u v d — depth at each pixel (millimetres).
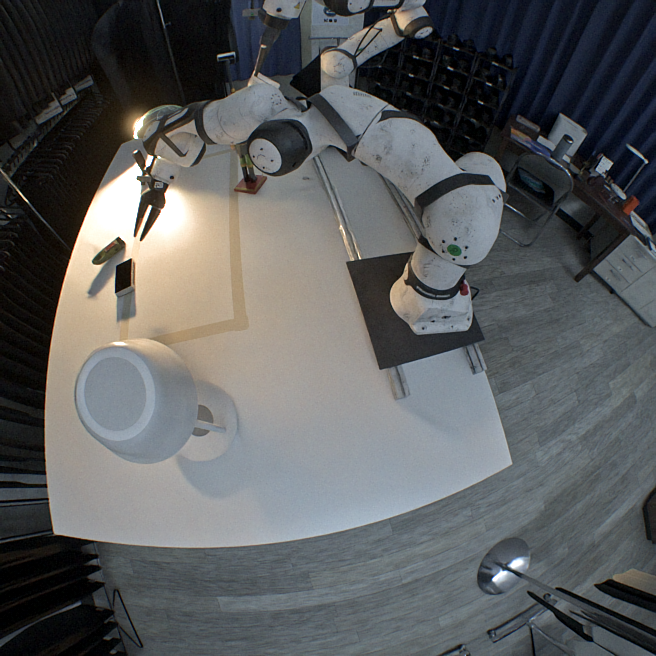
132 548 956
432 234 364
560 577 865
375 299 698
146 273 761
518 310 1644
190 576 936
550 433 1292
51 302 938
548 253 1898
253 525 498
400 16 520
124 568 888
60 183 966
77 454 516
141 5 649
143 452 291
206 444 557
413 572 998
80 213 1193
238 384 636
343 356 673
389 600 927
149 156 1063
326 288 749
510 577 919
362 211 876
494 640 676
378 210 881
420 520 1128
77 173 1106
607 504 1032
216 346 673
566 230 2067
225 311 713
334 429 601
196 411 387
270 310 718
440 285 537
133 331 679
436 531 1097
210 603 874
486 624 797
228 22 960
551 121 1485
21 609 284
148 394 285
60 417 552
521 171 1625
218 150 1043
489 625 791
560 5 714
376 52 694
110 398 266
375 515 517
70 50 630
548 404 1371
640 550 809
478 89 1504
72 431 541
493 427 599
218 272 764
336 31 1559
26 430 866
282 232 828
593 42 770
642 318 1664
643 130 943
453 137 2049
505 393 1409
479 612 843
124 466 525
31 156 816
